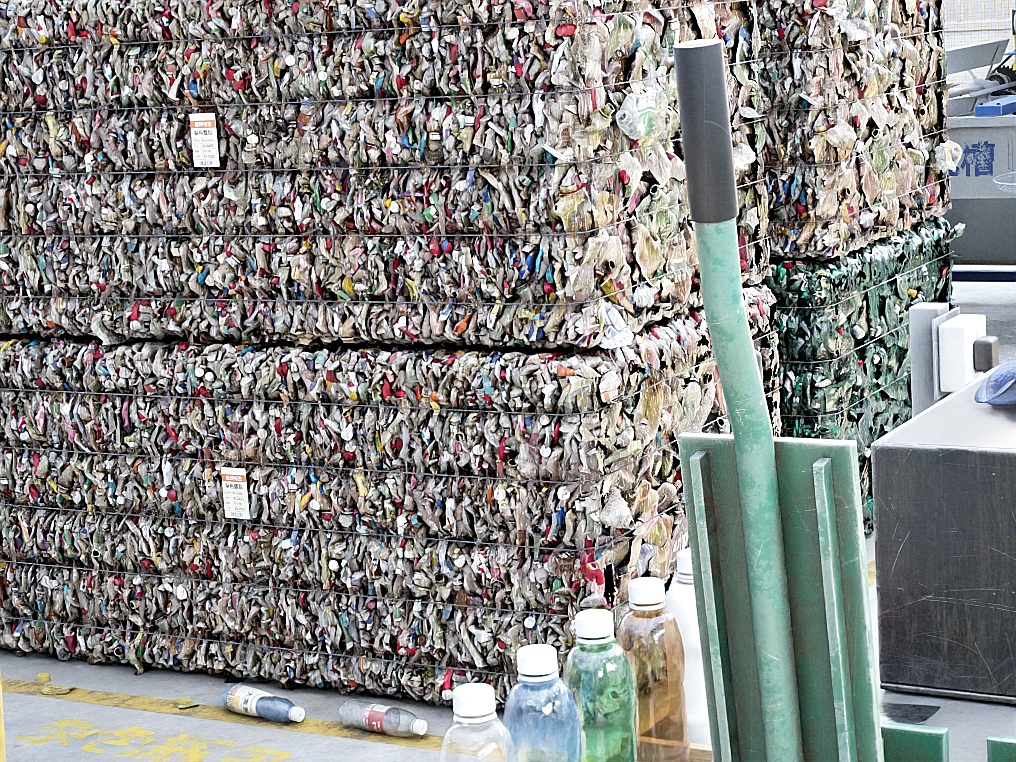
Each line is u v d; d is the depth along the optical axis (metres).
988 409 2.347
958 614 2.212
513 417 4.615
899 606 2.242
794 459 1.493
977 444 2.185
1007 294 10.177
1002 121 8.557
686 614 1.955
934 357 2.650
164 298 5.029
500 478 4.650
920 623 2.234
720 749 1.600
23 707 5.104
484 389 4.631
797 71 5.609
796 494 1.501
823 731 1.552
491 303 4.614
